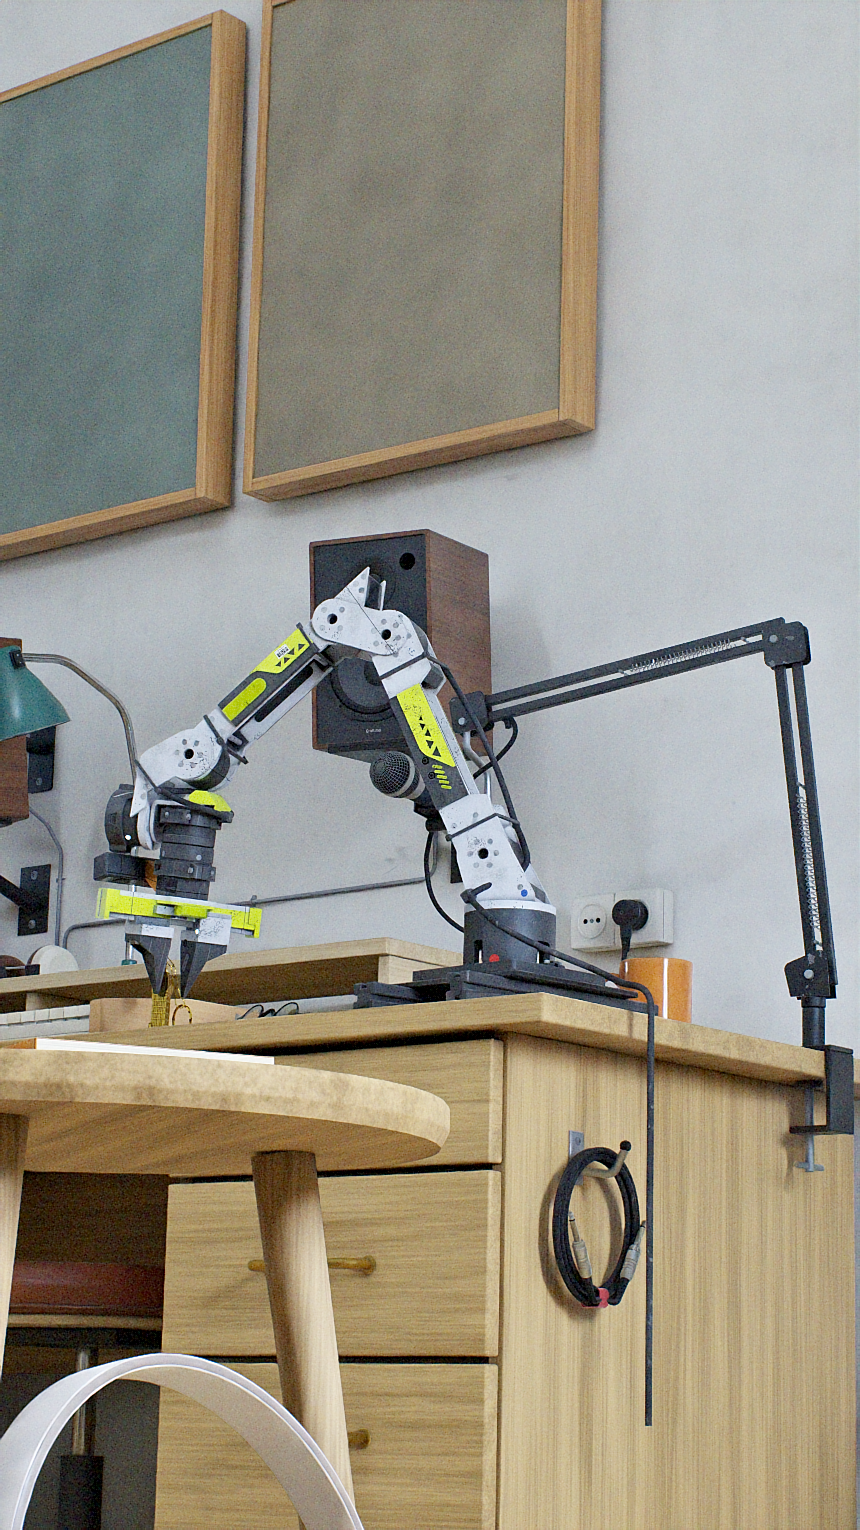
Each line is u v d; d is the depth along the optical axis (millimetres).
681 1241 3063
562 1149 2921
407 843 3921
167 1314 3055
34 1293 3376
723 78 3824
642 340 3829
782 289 3705
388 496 4054
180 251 4305
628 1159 3007
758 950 3550
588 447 3852
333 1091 1415
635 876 3682
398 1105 1455
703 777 3645
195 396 4235
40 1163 1685
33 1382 4168
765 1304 3172
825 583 3586
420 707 3108
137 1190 3972
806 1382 3217
